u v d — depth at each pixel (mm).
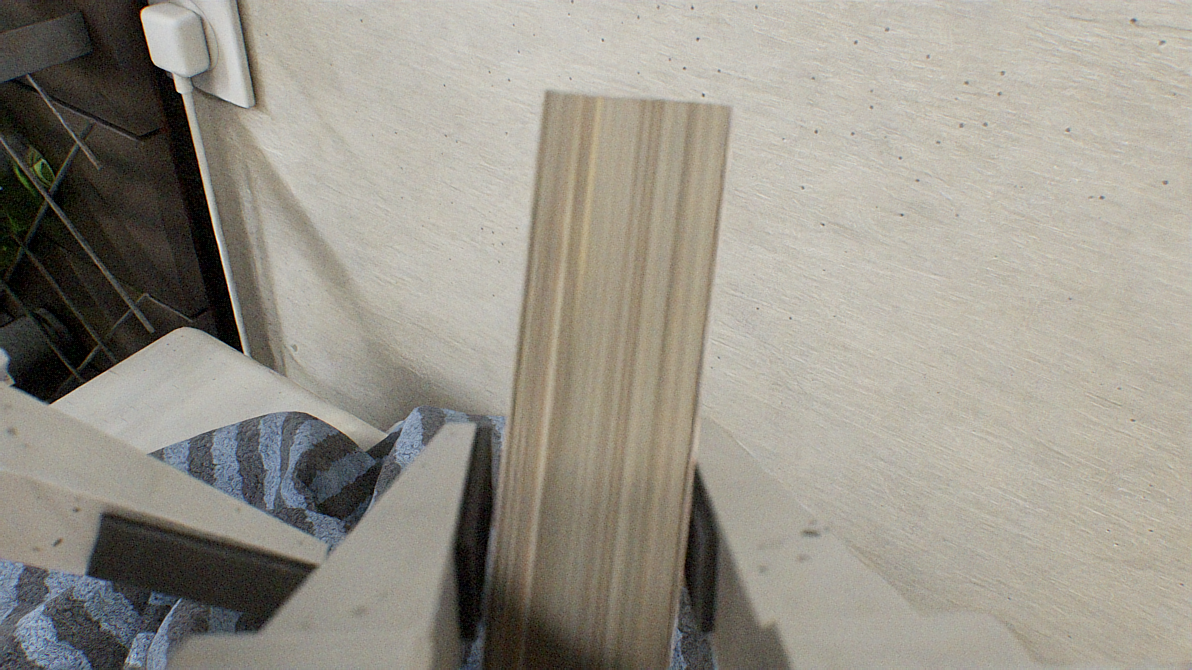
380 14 512
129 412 539
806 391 481
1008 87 350
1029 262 380
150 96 618
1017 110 352
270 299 742
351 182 605
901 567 508
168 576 137
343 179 608
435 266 602
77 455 133
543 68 468
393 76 532
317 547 143
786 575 90
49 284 849
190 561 135
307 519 396
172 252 685
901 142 384
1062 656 479
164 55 584
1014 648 74
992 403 424
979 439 437
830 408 478
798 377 479
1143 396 383
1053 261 374
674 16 412
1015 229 376
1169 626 434
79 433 136
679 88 430
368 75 543
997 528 459
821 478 507
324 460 453
